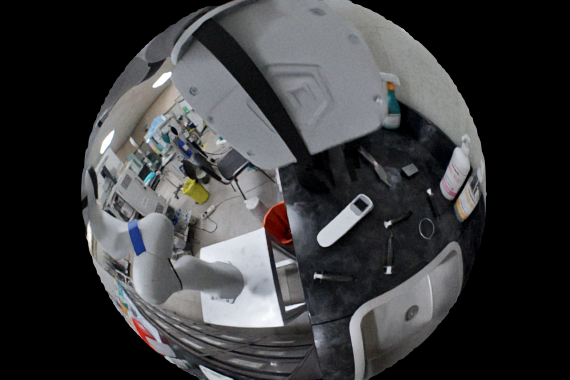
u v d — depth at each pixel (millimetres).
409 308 191
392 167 321
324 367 104
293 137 74
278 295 408
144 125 3600
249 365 207
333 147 449
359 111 60
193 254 1522
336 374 73
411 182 272
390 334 164
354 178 135
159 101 3214
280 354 328
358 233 270
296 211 360
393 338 143
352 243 264
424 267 155
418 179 265
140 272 151
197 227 1788
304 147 82
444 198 197
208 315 392
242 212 1629
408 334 113
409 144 334
